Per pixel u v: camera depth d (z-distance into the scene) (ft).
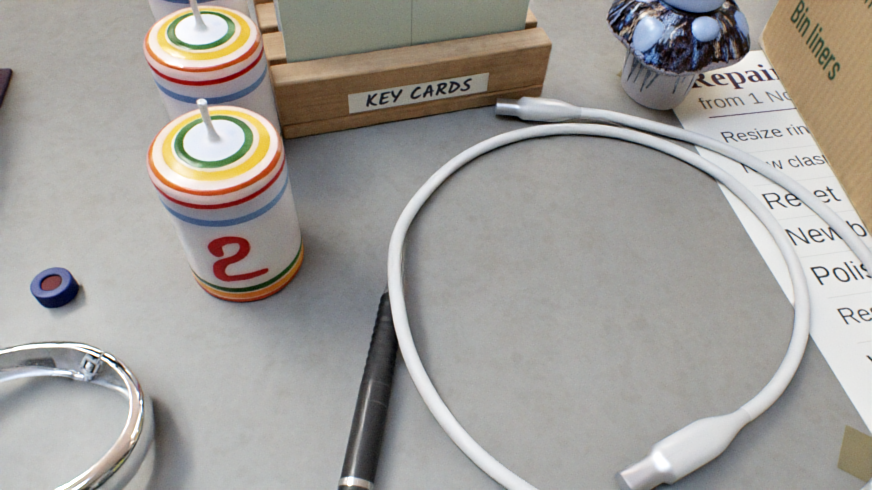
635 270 0.815
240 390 0.691
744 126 0.989
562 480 0.651
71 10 1.079
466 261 0.809
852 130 0.893
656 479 0.629
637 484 0.623
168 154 0.631
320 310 0.756
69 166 0.871
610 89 1.029
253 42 0.754
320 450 0.657
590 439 0.678
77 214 0.823
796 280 0.799
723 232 0.860
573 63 1.065
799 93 1.005
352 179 0.884
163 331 0.729
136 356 0.709
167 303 0.751
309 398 0.689
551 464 0.660
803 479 0.665
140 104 0.951
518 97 0.994
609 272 0.811
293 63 0.873
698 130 0.978
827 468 0.674
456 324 0.754
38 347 0.654
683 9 0.880
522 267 0.808
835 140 0.926
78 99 0.951
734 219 0.875
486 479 0.648
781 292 0.806
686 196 0.896
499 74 0.946
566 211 0.869
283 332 0.736
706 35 0.874
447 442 0.668
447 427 0.660
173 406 0.677
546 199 0.880
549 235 0.842
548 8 1.158
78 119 0.926
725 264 0.828
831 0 0.934
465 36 0.934
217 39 0.740
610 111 0.961
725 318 0.778
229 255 0.685
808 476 0.667
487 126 0.962
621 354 0.741
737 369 0.737
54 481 0.627
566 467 0.659
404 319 0.707
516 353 0.735
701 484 0.656
